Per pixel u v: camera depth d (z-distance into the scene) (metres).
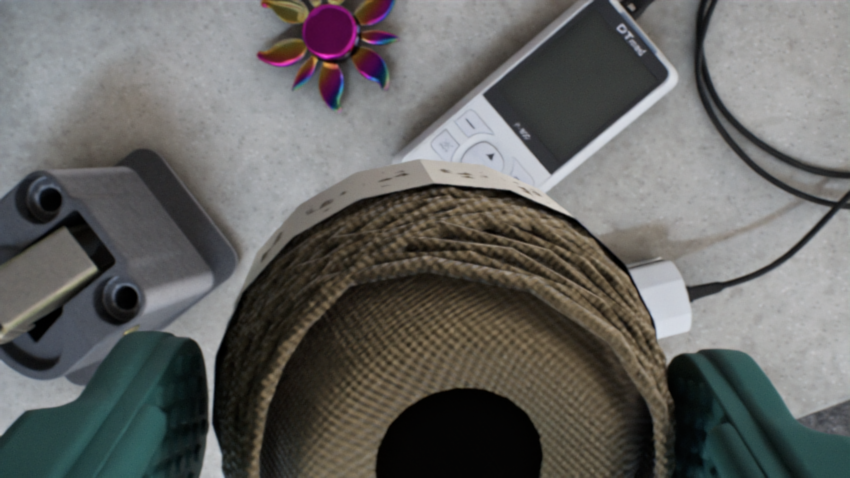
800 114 0.344
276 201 0.364
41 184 0.305
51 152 0.371
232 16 0.360
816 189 0.345
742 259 0.349
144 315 0.300
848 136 0.343
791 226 0.347
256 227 0.365
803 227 0.346
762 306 0.350
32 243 0.299
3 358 0.333
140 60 0.365
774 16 0.342
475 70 0.353
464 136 0.326
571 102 0.321
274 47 0.350
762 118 0.345
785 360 0.350
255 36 0.360
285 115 0.361
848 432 1.190
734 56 0.344
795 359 0.350
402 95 0.356
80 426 0.092
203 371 0.126
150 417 0.097
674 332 0.330
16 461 0.086
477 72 0.353
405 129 0.357
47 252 0.292
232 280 0.368
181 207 0.359
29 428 0.092
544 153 0.323
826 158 0.344
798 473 0.087
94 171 0.327
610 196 0.352
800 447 0.091
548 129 0.323
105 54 0.366
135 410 0.097
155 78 0.365
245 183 0.364
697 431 0.110
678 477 0.117
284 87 0.360
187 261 0.345
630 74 0.319
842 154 0.343
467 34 0.353
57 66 0.368
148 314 0.304
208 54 0.362
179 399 0.114
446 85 0.355
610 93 0.320
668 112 0.348
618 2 0.347
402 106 0.357
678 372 0.118
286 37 0.359
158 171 0.359
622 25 0.318
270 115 0.362
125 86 0.366
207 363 0.371
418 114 0.356
